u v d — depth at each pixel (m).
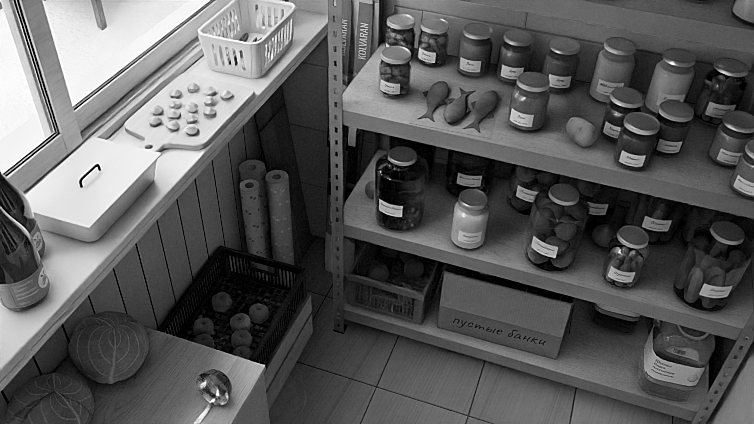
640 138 1.672
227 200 2.306
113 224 1.442
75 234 1.383
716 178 1.706
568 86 1.959
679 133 1.715
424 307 2.304
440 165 2.379
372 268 2.447
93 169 1.447
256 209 2.253
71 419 1.434
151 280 1.978
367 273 2.505
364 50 2.205
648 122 1.668
